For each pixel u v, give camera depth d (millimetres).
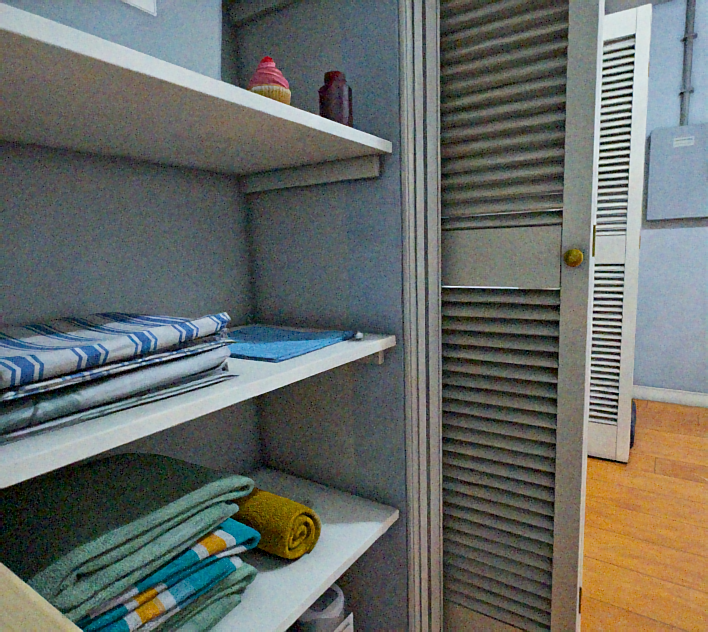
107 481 678
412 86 852
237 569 707
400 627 986
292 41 946
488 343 984
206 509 653
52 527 546
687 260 2853
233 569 665
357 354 791
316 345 792
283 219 1020
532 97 894
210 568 636
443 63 1013
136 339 503
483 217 972
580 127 840
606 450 2204
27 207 714
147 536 572
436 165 954
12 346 542
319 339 851
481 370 1002
